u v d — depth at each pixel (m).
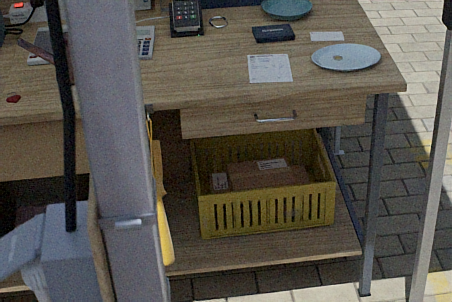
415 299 2.154
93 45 0.442
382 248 2.508
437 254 2.502
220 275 2.371
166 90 1.777
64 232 0.540
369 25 2.117
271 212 2.220
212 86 1.801
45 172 1.817
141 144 0.492
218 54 1.934
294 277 2.376
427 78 3.454
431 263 2.461
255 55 1.937
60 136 1.780
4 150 1.759
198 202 2.129
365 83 1.848
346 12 2.181
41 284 0.544
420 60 3.594
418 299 2.157
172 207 2.340
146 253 0.548
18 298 2.224
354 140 3.011
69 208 0.527
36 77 1.805
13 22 2.043
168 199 2.370
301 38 2.029
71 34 0.435
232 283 2.339
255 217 2.216
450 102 1.767
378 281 2.383
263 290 2.323
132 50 0.451
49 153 1.793
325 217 2.275
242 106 1.827
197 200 2.349
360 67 1.881
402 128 3.101
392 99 3.284
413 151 2.972
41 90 1.755
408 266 2.445
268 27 2.039
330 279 2.379
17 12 2.028
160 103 1.737
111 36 0.442
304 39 2.025
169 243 1.864
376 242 2.531
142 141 0.492
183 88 1.787
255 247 2.215
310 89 1.811
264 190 2.159
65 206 0.528
